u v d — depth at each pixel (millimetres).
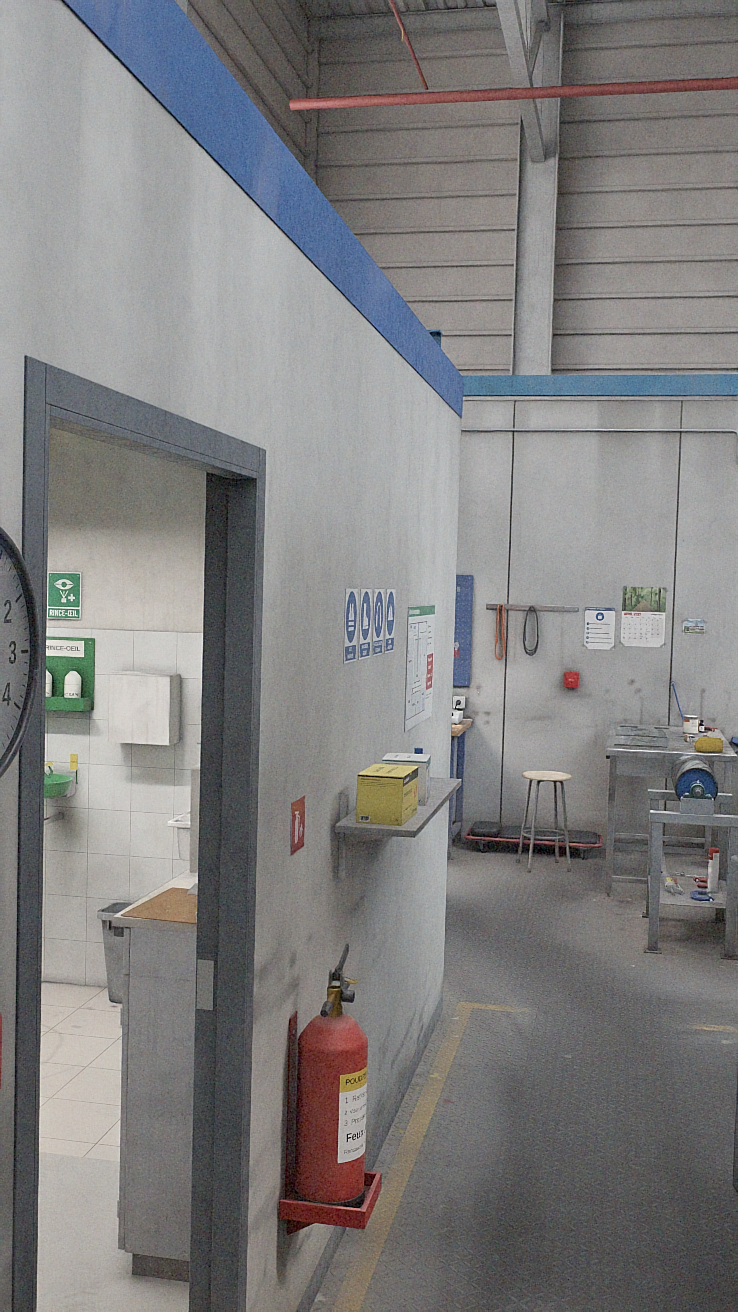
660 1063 4973
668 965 6287
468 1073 4815
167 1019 3299
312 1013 3122
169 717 5450
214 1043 2558
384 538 3801
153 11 1866
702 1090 4715
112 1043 5021
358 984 3674
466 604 9206
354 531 3384
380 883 3955
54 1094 4511
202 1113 2571
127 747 5633
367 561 3567
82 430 1740
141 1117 3326
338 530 3198
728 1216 3764
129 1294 3265
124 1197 3350
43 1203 3726
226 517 2501
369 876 3775
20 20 1481
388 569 3884
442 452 4890
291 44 16158
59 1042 5016
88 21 1651
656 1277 3417
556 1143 4228
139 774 5627
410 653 4315
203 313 2143
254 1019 2614
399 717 4176
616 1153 4165
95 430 1735
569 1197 3854
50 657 5677
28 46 1503
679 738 8210
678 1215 3761
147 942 3299
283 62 15835
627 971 6168
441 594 5010
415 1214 3723
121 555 5604
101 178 1719
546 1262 3477
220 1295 2568
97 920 5700
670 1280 3404
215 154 2160
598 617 9043
